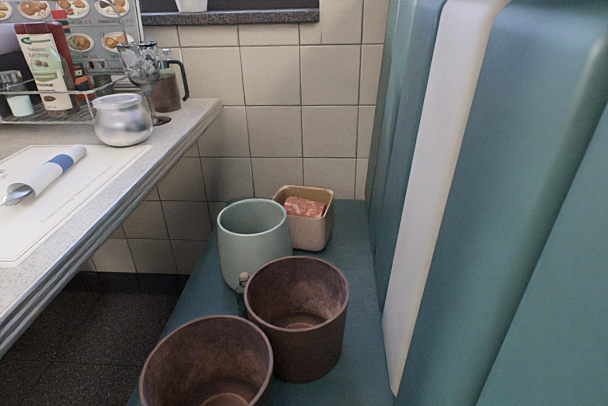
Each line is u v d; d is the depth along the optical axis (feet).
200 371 1.880
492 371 0.834
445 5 1.363
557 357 0.604
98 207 1.679
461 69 1.134
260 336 1.695
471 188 0.996
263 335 1.679
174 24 3.046
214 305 2.418
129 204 1.822
